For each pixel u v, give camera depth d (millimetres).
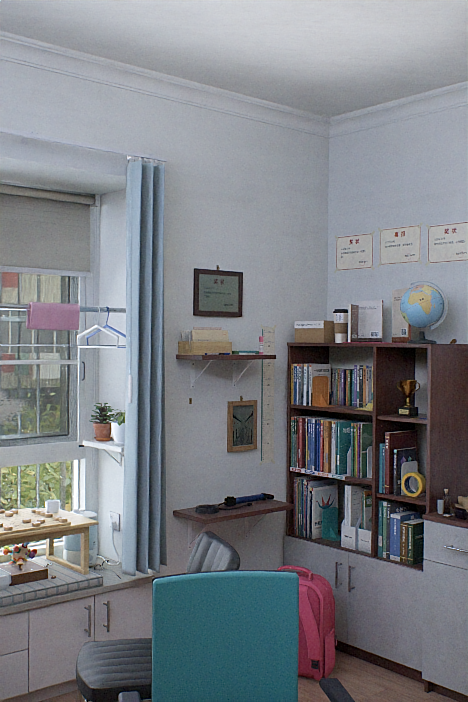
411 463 3910
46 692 3536
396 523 3842
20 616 3399
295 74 3736
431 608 3591
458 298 3929
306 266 4456
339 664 3945
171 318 3881
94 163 3600
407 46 3371
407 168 4153
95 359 4099
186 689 2250
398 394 4008
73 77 3528
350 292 4439
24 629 3412
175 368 3900
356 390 4183
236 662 2285
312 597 3722
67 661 3544
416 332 4113
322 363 4493
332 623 3879
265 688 2288
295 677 2277
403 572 3754
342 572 4032
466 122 3894
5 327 3870
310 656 3714
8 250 3829
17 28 3212
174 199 3881
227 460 4116
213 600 2270
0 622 3343
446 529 3532
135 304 3576
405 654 3746
